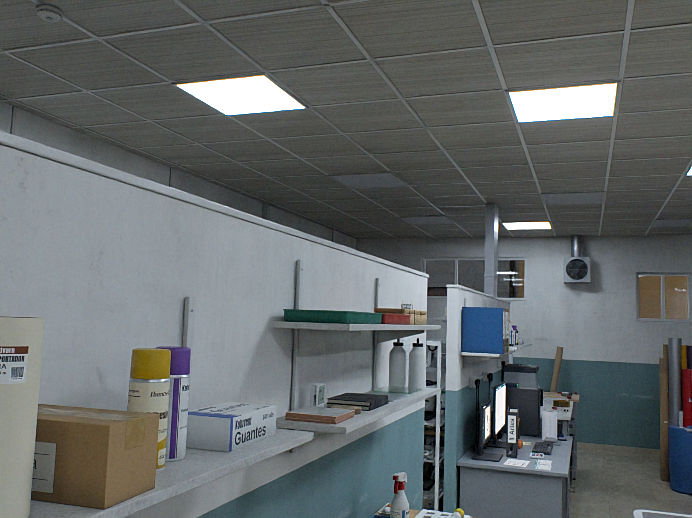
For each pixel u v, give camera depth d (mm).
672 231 8672
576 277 9184
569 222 8216
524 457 4659
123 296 1250
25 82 3804
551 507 4217
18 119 4294
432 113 4117
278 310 1879
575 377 9245
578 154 4973
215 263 1561
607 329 9165
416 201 7138
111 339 1219
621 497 6509
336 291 2316
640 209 7161
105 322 1203
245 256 1698
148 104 4128
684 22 2789
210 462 1156
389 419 2936
